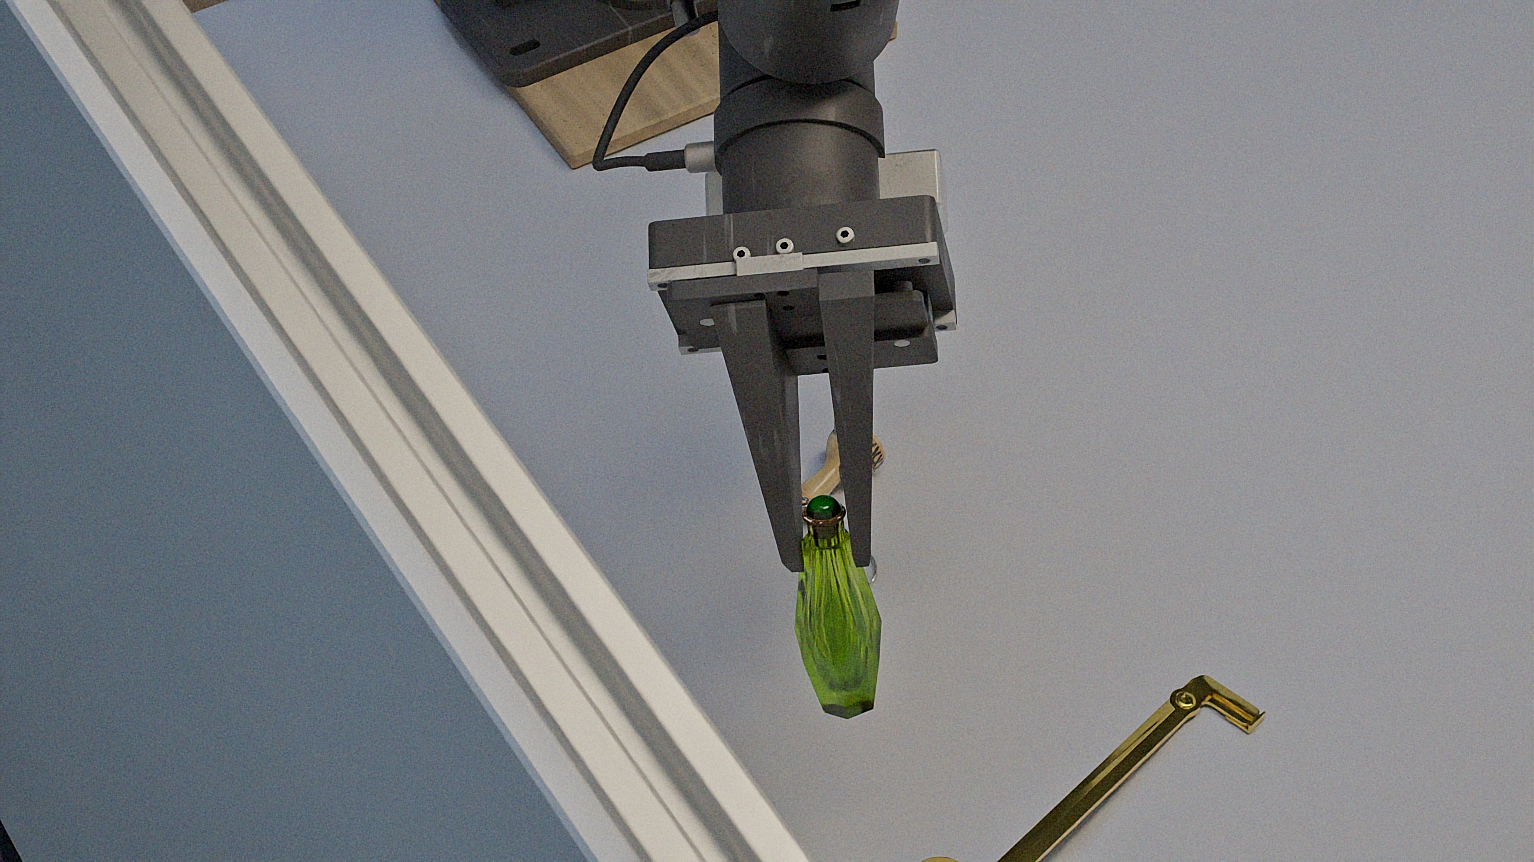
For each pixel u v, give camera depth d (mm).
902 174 1134
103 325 556
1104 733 1180
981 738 1178
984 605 1221
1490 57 1442
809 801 1157
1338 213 1371
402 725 470
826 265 1025
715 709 1185
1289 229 1364
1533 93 1426
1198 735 1180
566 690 421
